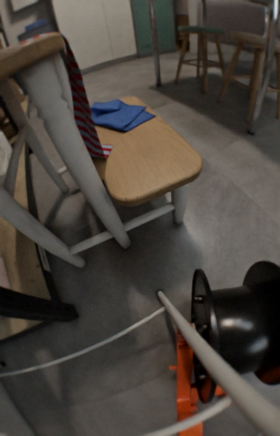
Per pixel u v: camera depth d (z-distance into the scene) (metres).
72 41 1.279
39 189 0.647
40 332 0.342
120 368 0.297
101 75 1.521
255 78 0.617
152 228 0.511
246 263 0.424
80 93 0.218
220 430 0.151
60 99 0.156
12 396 0.175
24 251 0.385
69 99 0.387
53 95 0.142
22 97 1.190
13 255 0.378
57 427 0.140
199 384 0.203
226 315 0.202
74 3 0.922
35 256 0.376
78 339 0.340
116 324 0.366
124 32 1.486
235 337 0.175
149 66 1.534
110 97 1.089
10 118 0.640
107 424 0.183
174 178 0.294
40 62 0.110
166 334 0.346
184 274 0.429
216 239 0.474
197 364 0.232
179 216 0.467
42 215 0.570
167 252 0.467
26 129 0.370
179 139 0.353
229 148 0.681
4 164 0.542
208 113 0.853
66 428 0.146
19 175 0.565
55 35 0.098
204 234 0.486
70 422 0.168
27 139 0.402
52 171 0.522
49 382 0.250
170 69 1.405
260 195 0.541
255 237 0.462
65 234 0.520
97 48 1.495
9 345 0.299
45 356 0.300
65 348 0.322
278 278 0.213
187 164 0.310
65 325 0.361
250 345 0.165
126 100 0.493
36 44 0.084
